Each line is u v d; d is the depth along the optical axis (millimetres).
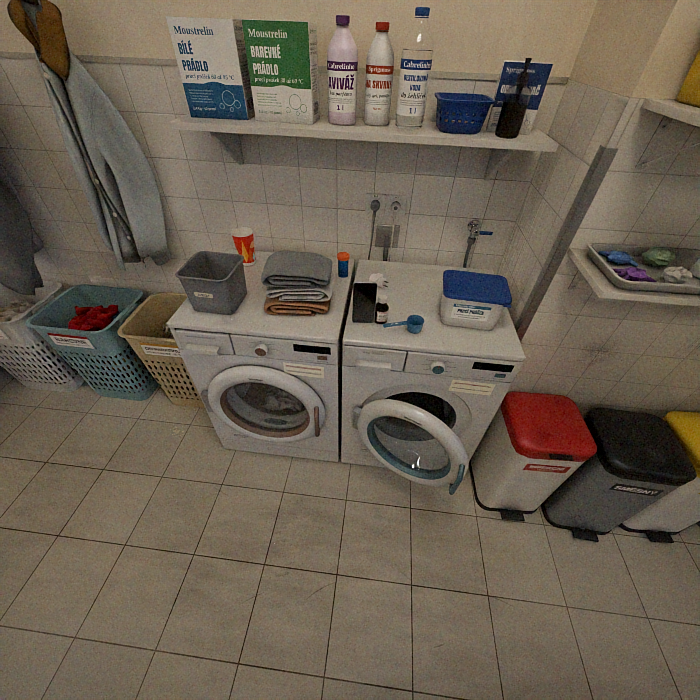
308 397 1283
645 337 1195
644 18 741
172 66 1138
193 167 1356
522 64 945
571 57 1014
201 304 1169
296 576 1352
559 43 997
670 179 859
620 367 1302
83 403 1930
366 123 1086
